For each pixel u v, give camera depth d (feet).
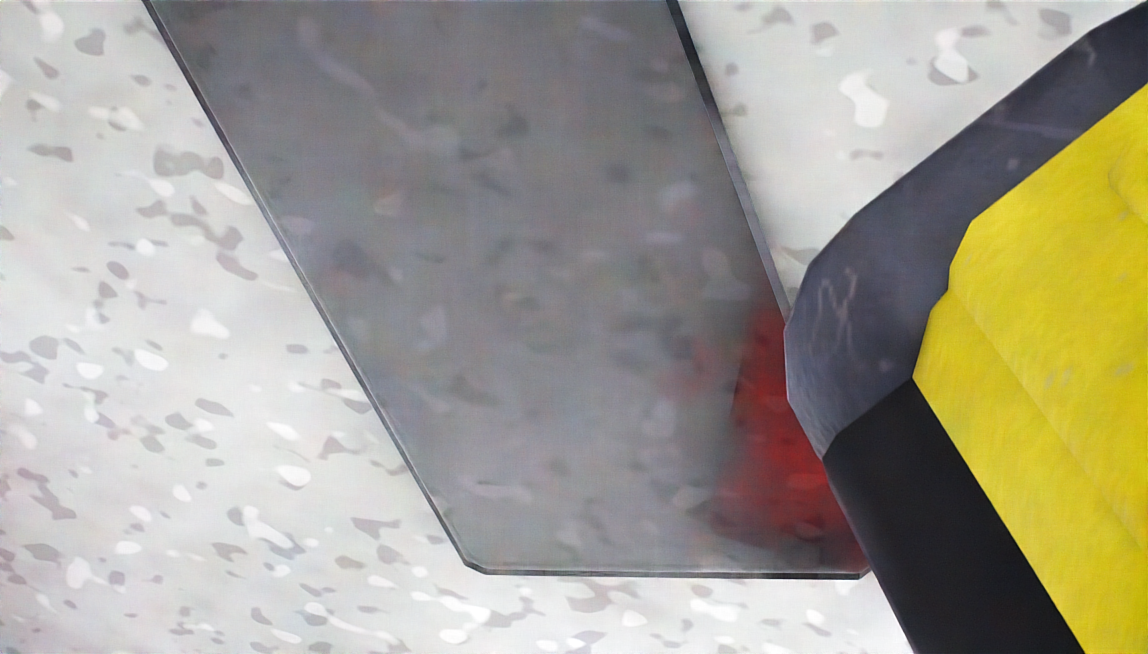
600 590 0.503
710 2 0.366
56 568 0.546
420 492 0.488
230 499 0.506
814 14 0.364
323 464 0.488
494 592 0.512
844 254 0.176
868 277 0.174
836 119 0.380
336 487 0.494
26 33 0.405
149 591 0.545
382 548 0.508
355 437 0.478
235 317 0.456
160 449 0.497
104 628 0.564
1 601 0.565
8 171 0.436
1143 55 0.171
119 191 0.433
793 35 0.368
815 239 0.403
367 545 0.509
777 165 0.391
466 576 0.510
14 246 0.453
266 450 0.489
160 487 0.509
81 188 0.435
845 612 0.490
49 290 0.462
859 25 0.363
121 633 0.564
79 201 0.438
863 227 0.176
